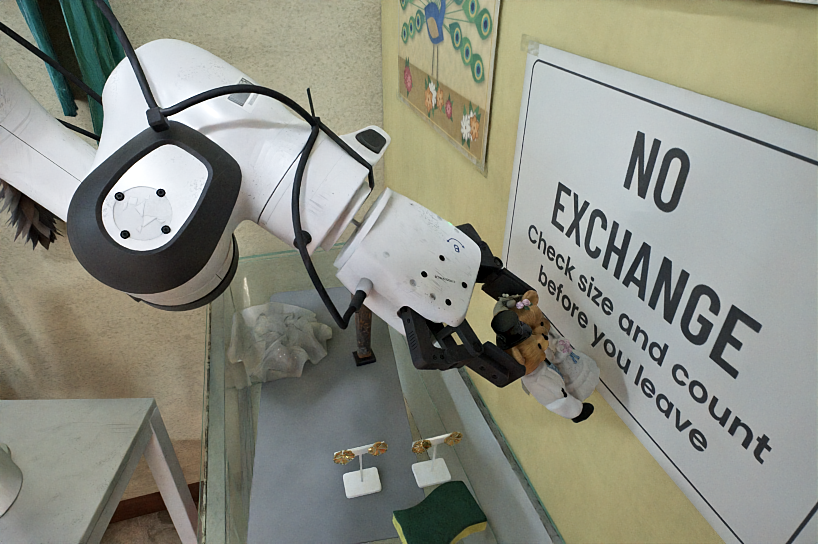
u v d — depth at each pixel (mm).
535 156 566
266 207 355
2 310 1181
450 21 731
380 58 1134
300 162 339
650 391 444
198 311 1335
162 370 1399
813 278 294
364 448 674
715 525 396
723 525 388
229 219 339
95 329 1276
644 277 429
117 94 330
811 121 287
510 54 595
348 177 358
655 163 397
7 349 1235
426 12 815
